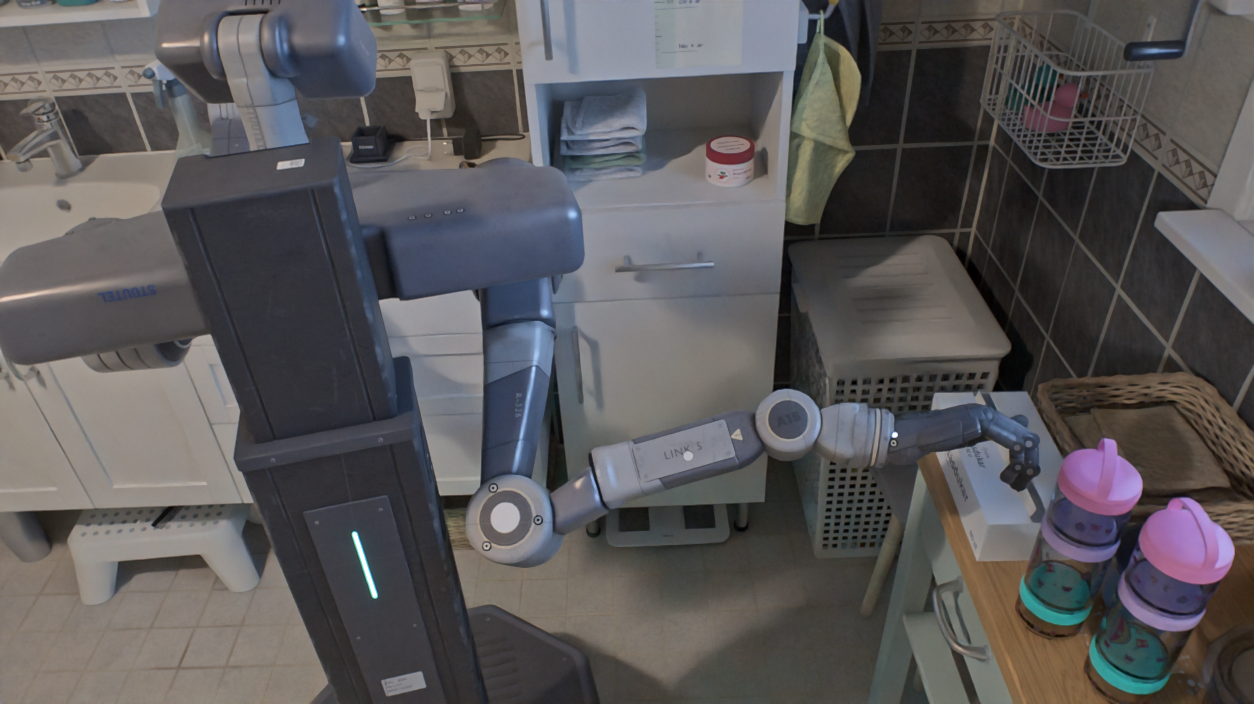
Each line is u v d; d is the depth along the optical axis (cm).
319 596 91.5
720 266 157.0
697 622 184.9
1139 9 126.8
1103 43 136.9
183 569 203.5
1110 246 137.9
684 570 196.0
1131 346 133.3
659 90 172.5
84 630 191.1
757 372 171.0
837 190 187.1
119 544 188.8
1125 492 80.2
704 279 158.6
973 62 171.0
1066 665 90.1
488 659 151.7
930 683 127.3
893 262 181.5
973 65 171.3
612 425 178.8
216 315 72.4
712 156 153.2
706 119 176.0
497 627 156.9
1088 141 137.0
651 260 156.2
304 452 80.2
